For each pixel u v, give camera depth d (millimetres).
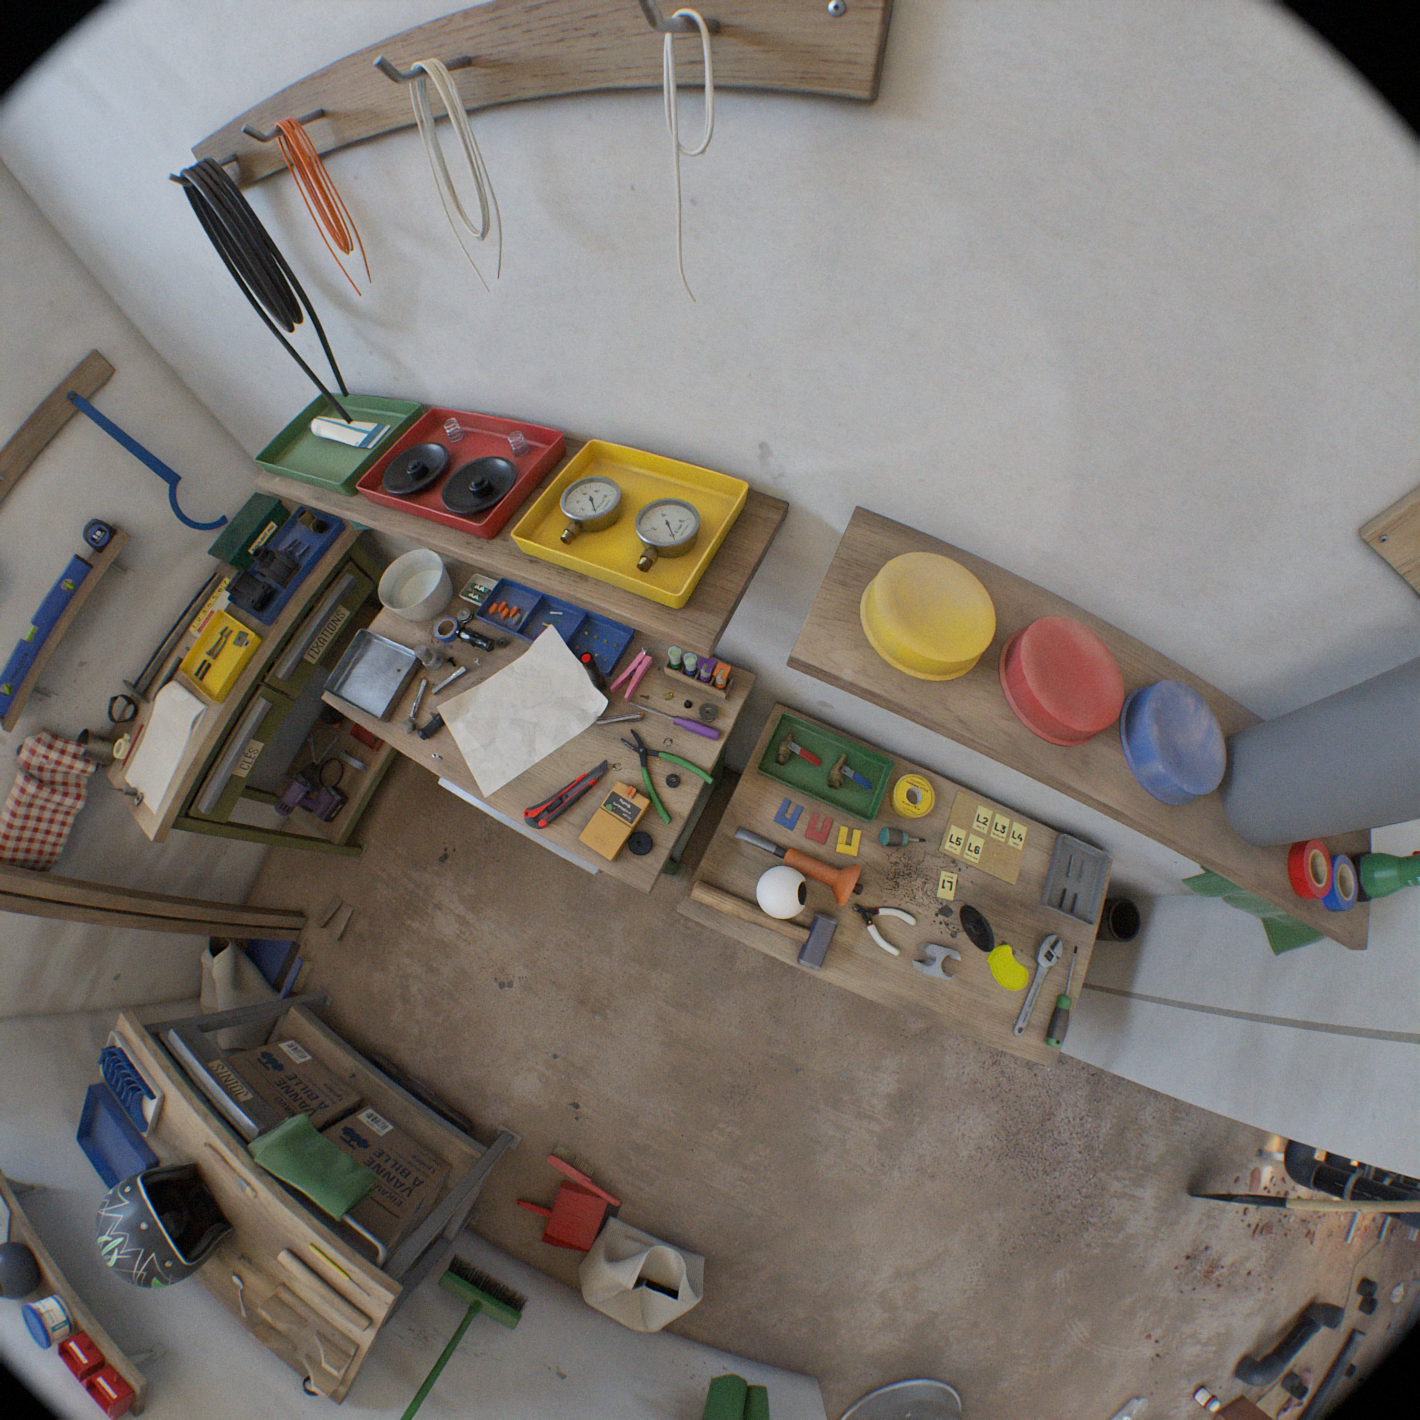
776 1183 1218
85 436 586
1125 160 114
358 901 1557
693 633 433
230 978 1230
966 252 204
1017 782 781
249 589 969
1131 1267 938
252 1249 534
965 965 754
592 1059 1377
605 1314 1022
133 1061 641
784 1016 1409
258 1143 674
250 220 256
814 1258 1112
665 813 776
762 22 116
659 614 441
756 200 227
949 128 145
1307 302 108
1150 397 215
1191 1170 1047
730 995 1439
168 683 908
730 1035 1395
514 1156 1260
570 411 490
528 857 1605
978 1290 1006
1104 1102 1210
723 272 285
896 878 813
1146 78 75
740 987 1446
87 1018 875
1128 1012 809
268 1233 554
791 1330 1010
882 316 269
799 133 178
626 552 463
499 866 1596
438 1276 913
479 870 1593
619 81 162
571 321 374
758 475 469
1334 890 271
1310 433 158
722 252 271
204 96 157
